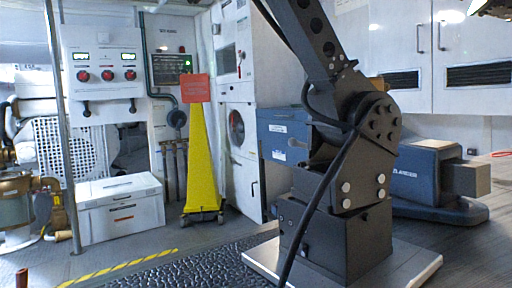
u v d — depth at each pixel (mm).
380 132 308
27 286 1908
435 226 427
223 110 2821
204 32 3020
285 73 2411
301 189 338
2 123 2801
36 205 3004
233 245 403
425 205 458
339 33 2145
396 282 289
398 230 422
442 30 1272
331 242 296
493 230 413
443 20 1261
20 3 2544
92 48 2535
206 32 2976
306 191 330
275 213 2143
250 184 2483
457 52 1231
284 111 1896
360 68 2016
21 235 2417
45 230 2672
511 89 1101
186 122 3165
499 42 1117
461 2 1205
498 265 341
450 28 1245
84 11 2822
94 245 2331
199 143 2610
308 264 322
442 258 331
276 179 2424
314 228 312
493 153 812
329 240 298
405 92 1447
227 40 2598
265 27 2294
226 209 2898
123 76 2667
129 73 2659
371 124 300
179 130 3146
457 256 354
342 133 322
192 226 2566
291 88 2449
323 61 301
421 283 300
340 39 2142
